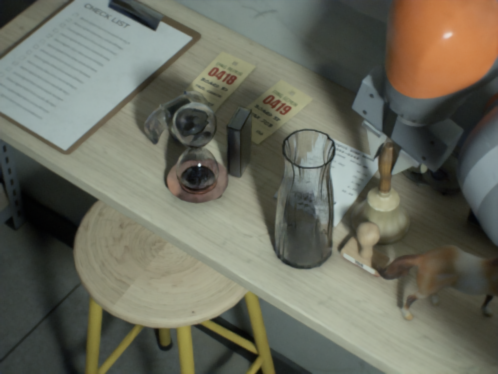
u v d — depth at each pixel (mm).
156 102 1855
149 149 1794
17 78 1882
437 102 1371
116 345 2678
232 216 1714
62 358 2655
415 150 1509
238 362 2651
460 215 1716
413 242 1685
